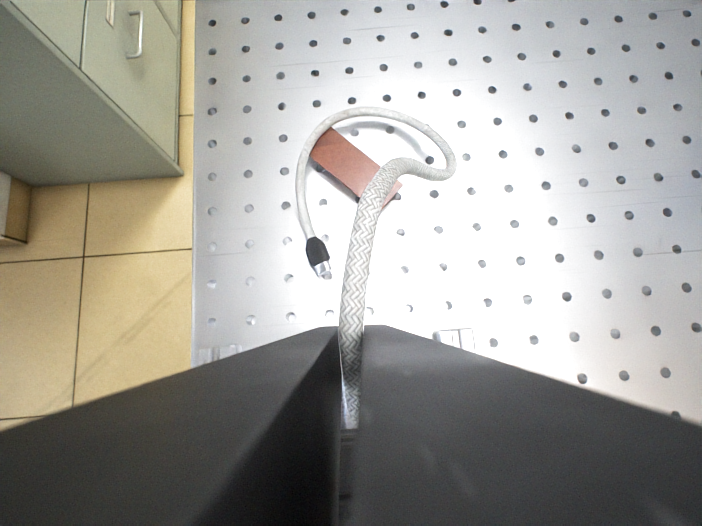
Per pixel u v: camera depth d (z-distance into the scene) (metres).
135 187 1.211
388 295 0.244
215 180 0.262
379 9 0.290
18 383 1.097
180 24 1.271
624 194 0.253
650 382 0.229
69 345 1.115
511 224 0.261
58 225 1.191
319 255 0.238
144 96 1.004
